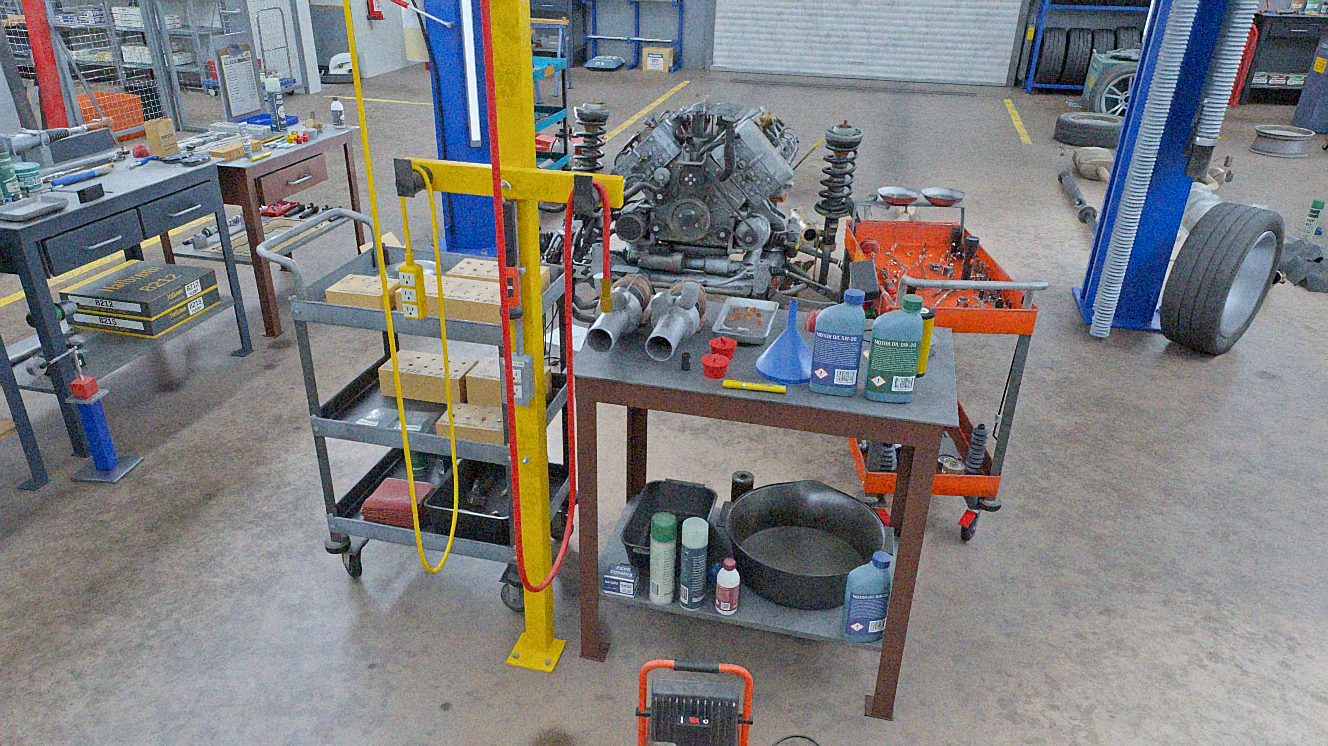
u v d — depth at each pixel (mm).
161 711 2324
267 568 2822
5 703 2343
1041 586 2822
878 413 1980
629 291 2336
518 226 1980
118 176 3521
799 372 2096
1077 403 3894
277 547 2914
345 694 2380
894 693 2302
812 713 2353
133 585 2744
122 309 3633
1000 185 7045
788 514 2678
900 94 10556
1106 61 8813
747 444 3534
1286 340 4524
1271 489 3337
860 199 6632
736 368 2162
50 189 3253
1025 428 3693
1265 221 4048
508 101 1865
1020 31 10851
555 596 2730
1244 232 4019
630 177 3730
